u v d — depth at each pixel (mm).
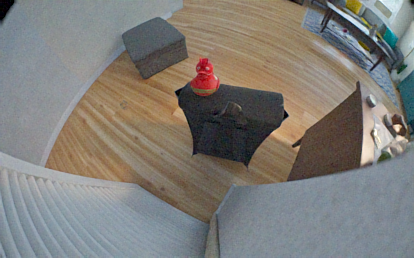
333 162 318
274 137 799
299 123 825
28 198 91
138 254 206
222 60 999
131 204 431
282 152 770
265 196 209
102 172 748
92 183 356
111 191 421
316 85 930
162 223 416
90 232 172
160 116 856
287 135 801
